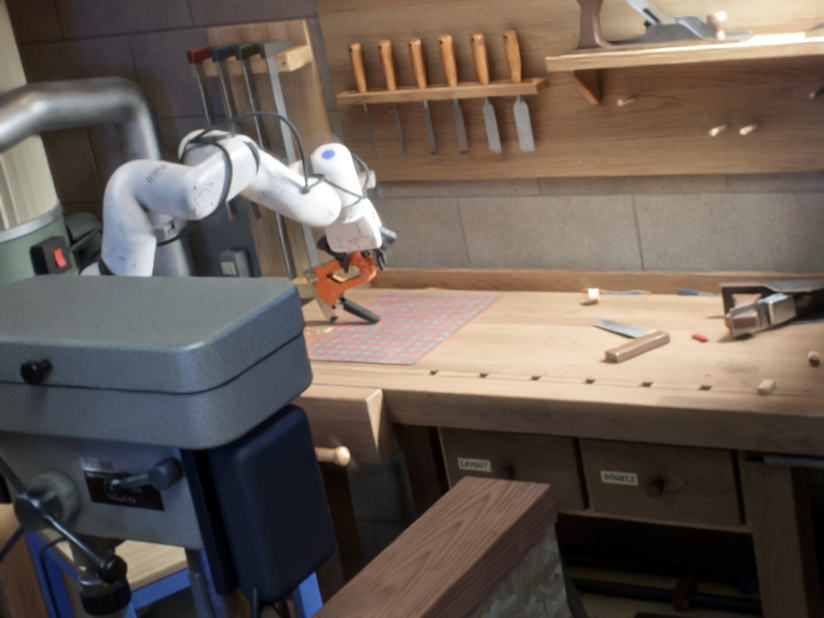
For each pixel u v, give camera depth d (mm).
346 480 3550
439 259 3457
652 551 3441
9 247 3427
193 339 1234
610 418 2615
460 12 3186
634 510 2760
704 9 2914
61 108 3358
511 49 3110
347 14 3330
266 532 1300
